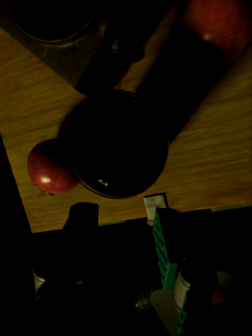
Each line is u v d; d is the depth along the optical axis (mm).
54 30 181
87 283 1268
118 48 198
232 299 594
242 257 649
